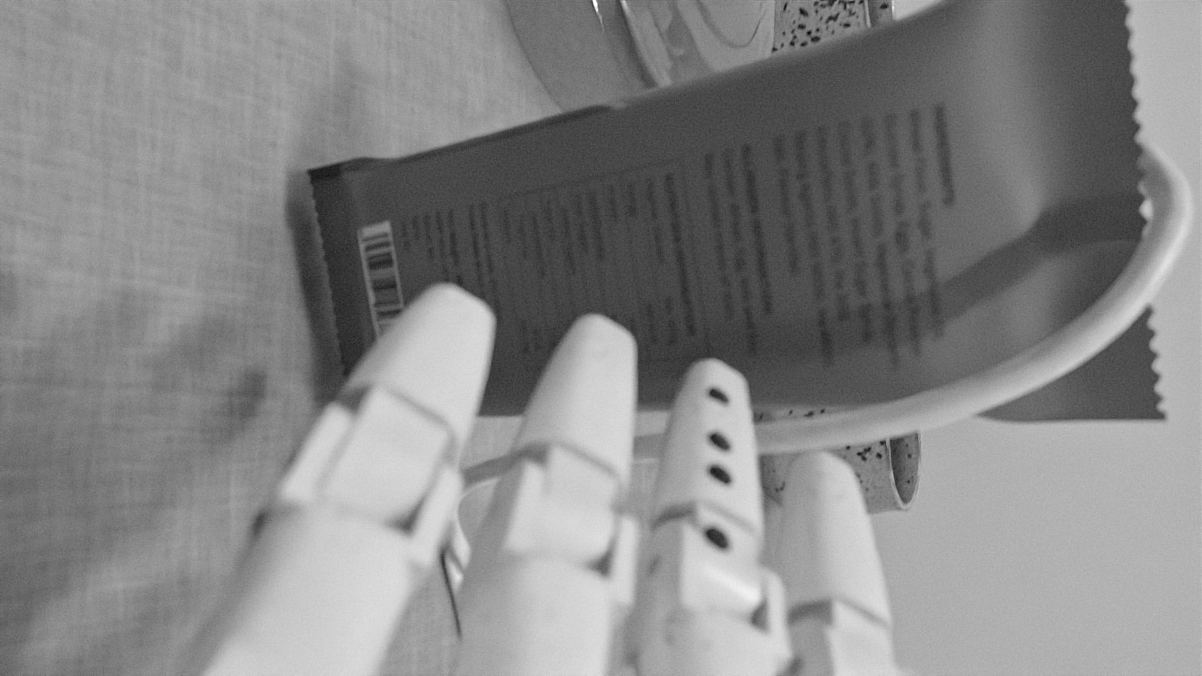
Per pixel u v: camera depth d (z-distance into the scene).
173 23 0.211
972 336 0.148
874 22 0.520
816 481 0.123
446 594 0.280
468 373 0.095
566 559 0.083
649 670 0.088
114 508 0.192
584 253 0.179
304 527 0.069
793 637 0.104
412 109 0.281
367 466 0.078
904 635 0.522
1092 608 0.472
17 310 0.178
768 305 0.160
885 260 0.149
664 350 0.174
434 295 0.102
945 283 0.146
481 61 0.313
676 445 0.114
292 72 0.241
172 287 0.207
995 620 0.496
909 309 0.148
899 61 0.144
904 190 0.146
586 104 0.348
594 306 0.180
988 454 0.506
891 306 0.149
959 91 0.142
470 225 0.195
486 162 0.191
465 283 0.198
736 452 0.114
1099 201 0.141
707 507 0.105
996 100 0.142
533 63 0.339
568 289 0.183
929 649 0.514
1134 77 0.136
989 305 0.146
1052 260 0.145
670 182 0.166
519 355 0.194
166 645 0.200
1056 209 0.144
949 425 0.518
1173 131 0.470
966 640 0.504
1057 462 0.486
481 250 0.194
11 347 0.176
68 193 0.188
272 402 0.228
